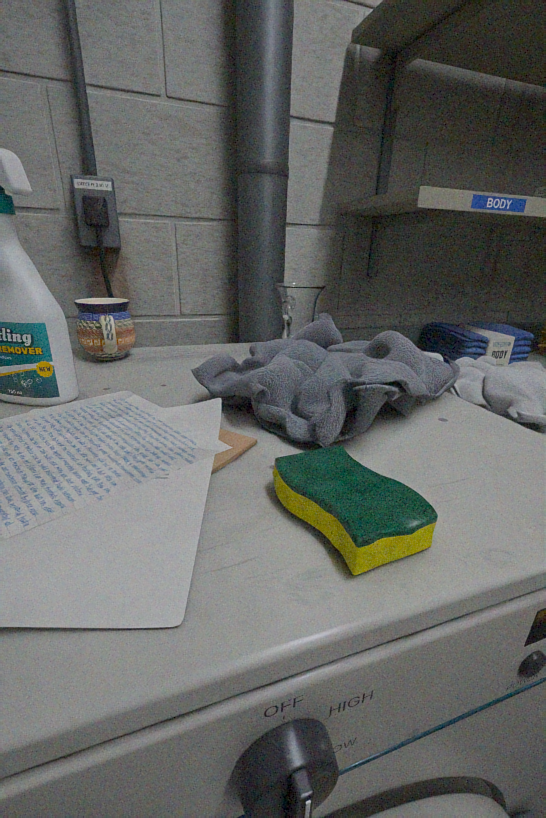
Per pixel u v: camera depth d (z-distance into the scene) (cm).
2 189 39.6
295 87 78.9
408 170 93.2
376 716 23.0
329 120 83.3
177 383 55.0
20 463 32.2
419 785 32.3
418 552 24.7
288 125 72.6
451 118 92.1
